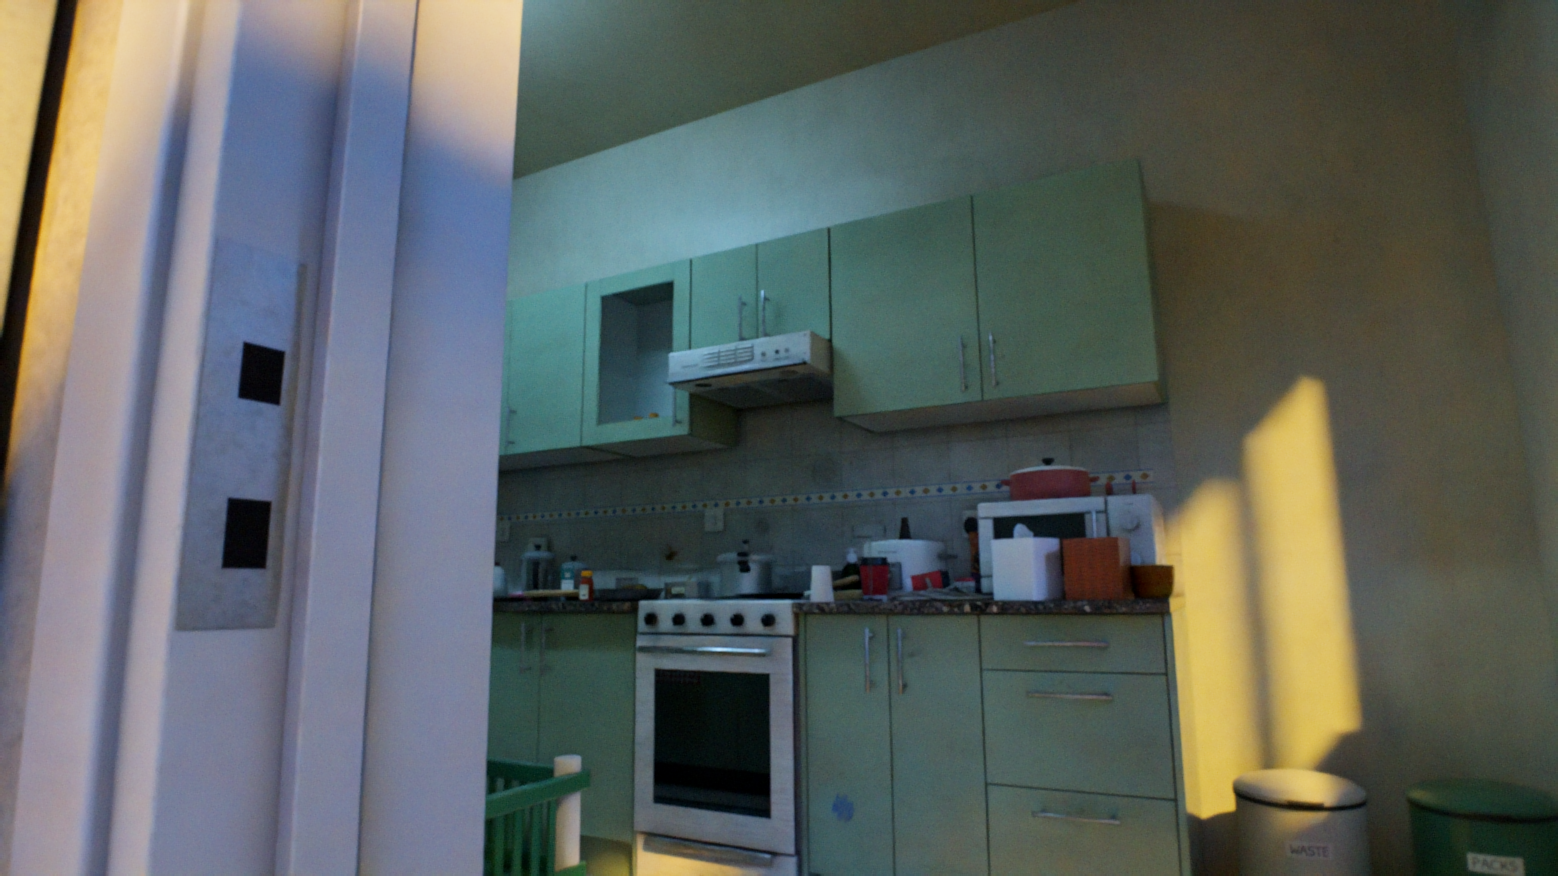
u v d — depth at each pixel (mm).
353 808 352
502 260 472
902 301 2680
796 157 3351
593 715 2699
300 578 348
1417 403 2270
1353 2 2480
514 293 4002
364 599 366
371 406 378
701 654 2441
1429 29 2375
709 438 3115
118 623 318
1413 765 2161
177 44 355
